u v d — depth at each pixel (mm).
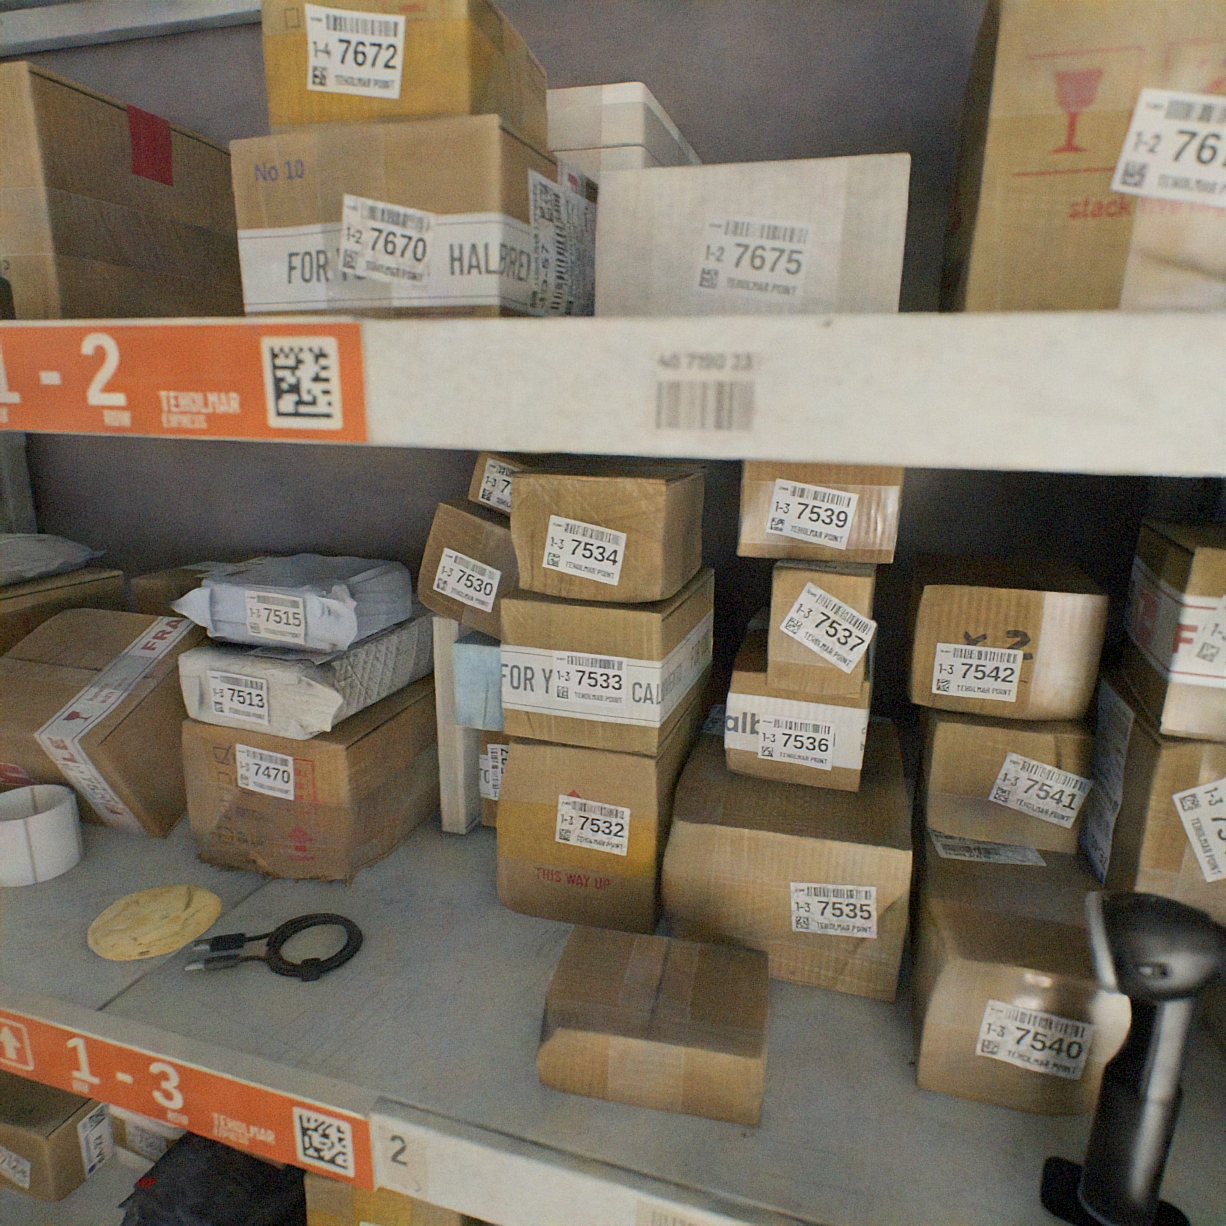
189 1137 885
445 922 681
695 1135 487
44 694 772
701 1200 447
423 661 839
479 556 732
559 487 614
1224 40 344
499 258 446
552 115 641
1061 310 385
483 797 828
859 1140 486
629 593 617
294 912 690
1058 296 384
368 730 719
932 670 622
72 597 943
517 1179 475
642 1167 466
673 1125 493
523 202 461
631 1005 522
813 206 435
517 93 522
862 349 320
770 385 333
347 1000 591
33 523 1269
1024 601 591
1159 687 497
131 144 666
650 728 621
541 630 628
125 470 1225
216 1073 525
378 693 773
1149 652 523
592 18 893
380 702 779
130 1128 933
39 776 789
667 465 738
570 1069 507
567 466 671
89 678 783
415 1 451
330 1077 524
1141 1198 418
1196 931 380
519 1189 477
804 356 327
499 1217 487
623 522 606
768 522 610
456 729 791
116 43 1068
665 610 607
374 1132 501
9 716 753
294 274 489
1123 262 373
